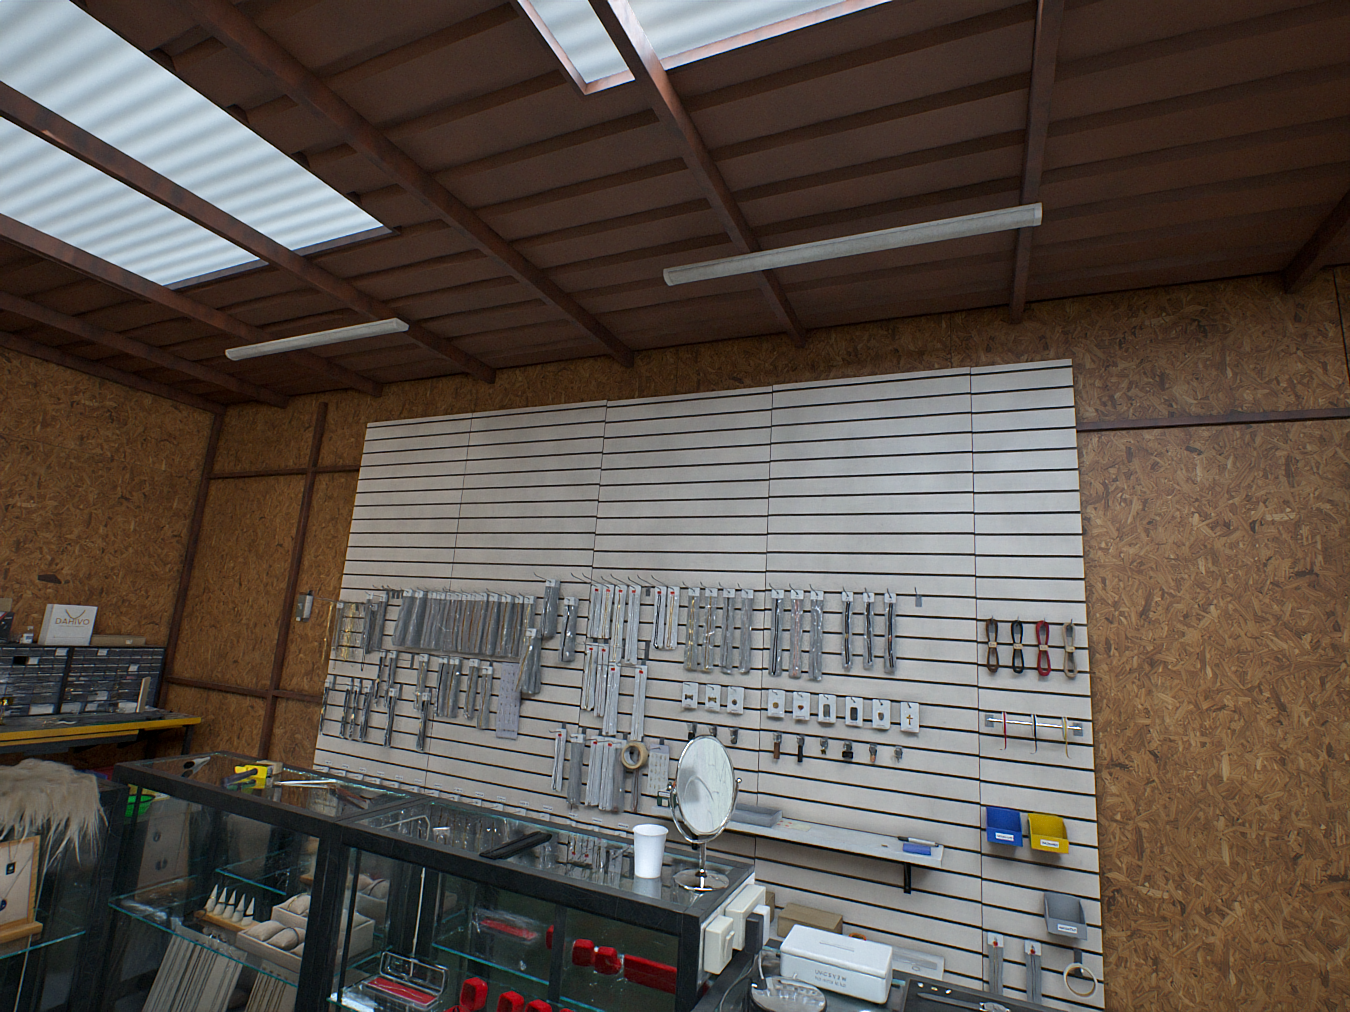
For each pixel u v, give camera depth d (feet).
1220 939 6.513
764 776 8.513
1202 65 4.924
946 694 7.859
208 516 14.611
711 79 5.385
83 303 10.289
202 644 13.796
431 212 7.420
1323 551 6.812
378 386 13.047
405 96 5.761
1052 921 6.653
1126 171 6.077
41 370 12.218
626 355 10.595
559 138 6.266
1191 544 7.292
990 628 7.809
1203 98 5.279
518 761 10.015
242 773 6.509
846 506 8.804
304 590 12.867
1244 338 7.482
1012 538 7.918
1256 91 5.145
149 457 13.855
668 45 5.322
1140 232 7.055
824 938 4.564
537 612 10.427
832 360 9.447
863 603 8.461
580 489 10.577
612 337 10.191
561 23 5.182
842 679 8.373
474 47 5.218
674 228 7.437
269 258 8.108
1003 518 8.003
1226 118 5.391
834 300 8.784
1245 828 6.613
